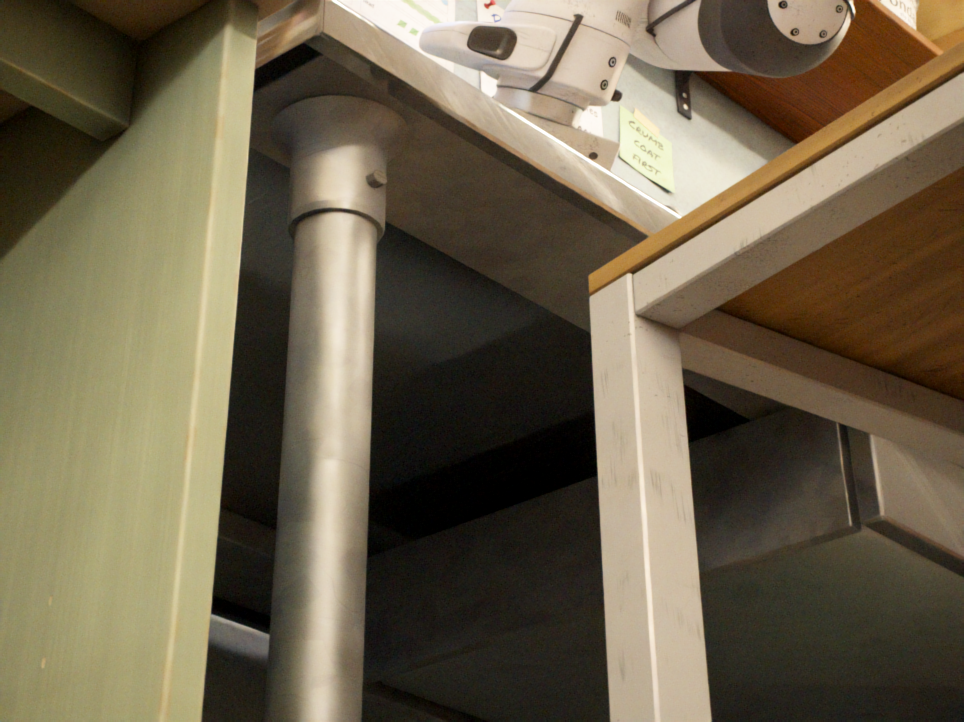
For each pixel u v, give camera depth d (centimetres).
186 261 87.3
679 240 105.2
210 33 95.1
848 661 152.3
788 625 146.5
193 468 80.4
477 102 112.3
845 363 114.6
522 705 160.3
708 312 110.0
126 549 80.3
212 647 170.2
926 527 134.0
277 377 141.6
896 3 281.1
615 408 103.9
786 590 141.3
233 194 89.5
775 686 156.7
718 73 280.0
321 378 100.7
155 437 82.7
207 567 78.7
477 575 151.6
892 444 135.6
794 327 112.6
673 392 104.7
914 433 117.3
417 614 153.8
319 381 100.6
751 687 156.9
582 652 151.0
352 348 102.2
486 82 239.8
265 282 131.0
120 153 95.3
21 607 83.1
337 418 99.4
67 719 77.6
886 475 133.1
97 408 86.4
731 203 102.7
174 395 83.2
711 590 141.3
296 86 109.2
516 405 145.1
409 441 149.8
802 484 135.7
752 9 137.0
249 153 118.9
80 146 98.1
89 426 86.2
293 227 108.4
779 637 148.4
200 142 91.2
